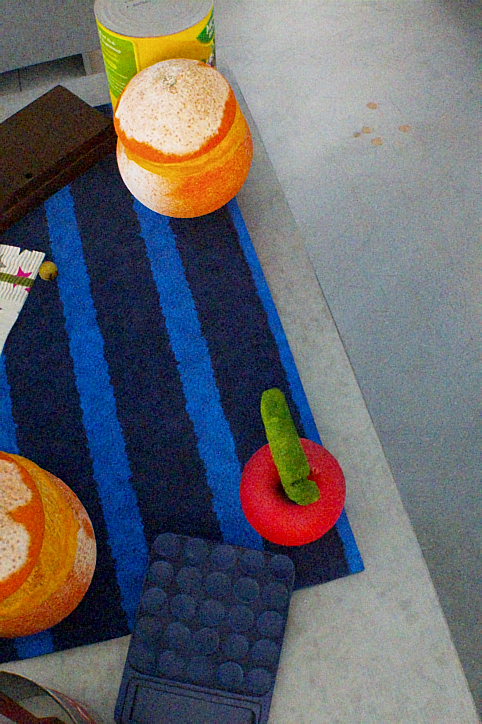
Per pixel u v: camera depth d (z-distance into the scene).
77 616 0.372
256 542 0.390
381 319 1.501
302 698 0.355
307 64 1.867
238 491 0.404
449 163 1.698
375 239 1.595
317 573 0.381
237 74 1.852
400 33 1.929
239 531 0.393
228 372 0.438
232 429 0.421
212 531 0.393
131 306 0.461
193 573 0.375
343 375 0.440
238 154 0.440
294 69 1.858
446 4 1.997
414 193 1.655
